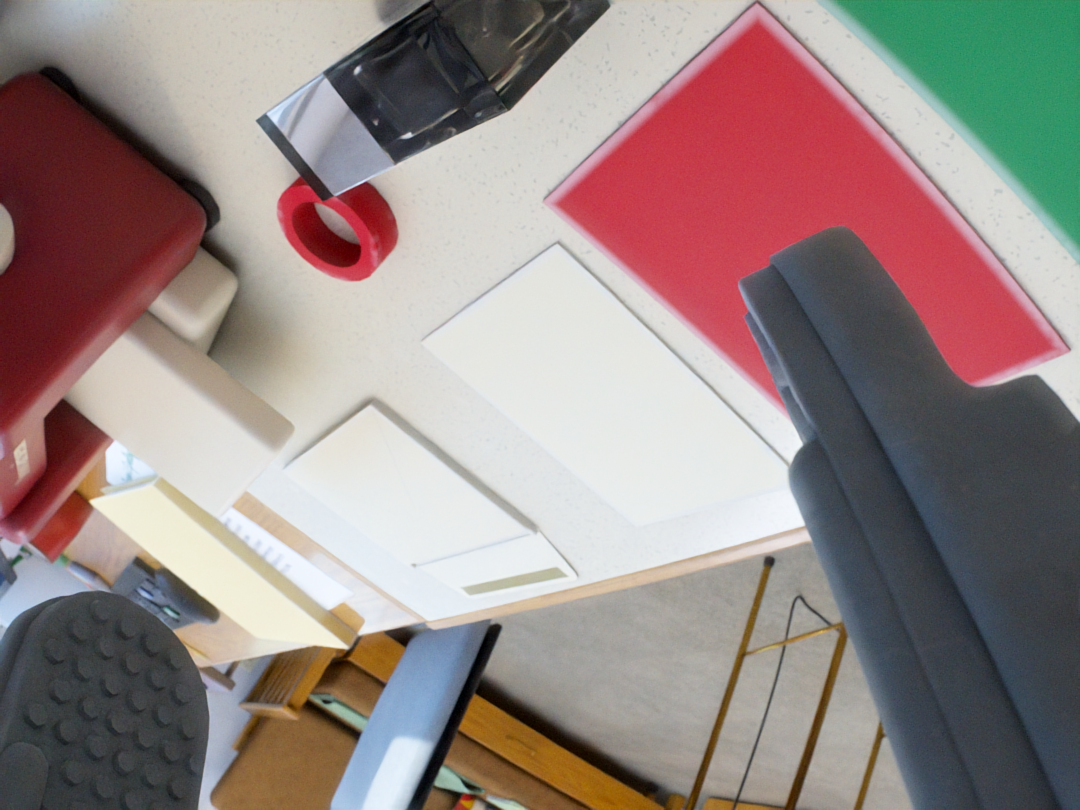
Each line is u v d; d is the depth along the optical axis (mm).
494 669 3302
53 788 73
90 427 486
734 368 293
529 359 342
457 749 3211
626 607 2305
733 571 1909
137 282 320
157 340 365
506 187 278
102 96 333
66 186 312
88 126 325
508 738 3331
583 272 290
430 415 414
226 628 1201
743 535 373
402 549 555
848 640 1926
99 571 1428
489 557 511
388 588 650
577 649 2721
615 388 331
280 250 363
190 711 97
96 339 311
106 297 309
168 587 1043
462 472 439
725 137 225
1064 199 189
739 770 3037
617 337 308
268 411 383
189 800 89
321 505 576
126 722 86
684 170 239
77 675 83
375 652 3192
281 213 317
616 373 324
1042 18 159
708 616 2136
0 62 347
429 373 385
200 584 907
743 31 198
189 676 100
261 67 281
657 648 2436
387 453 454
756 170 228
